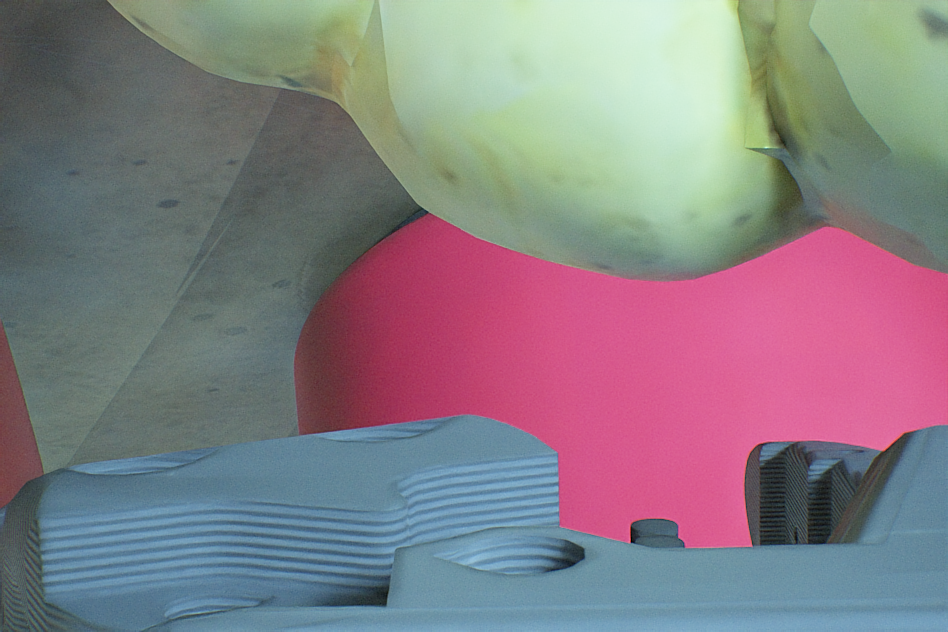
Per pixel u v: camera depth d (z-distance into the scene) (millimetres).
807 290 241
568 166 81
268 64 88
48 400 313
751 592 54
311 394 273
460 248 251
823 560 56
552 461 70
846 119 75
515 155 82
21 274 269
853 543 59
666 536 75
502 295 245
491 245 248
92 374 306
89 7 211
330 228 272
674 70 77
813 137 78
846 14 72
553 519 70
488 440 72
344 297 265
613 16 77
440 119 82
